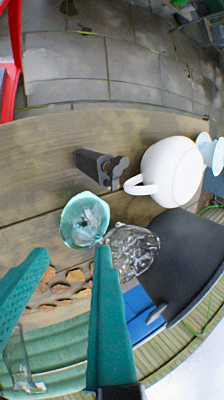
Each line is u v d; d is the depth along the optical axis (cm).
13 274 6.5
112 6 47.2
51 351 85.1
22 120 13.4
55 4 32.5
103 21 54.9
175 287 20.7
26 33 40.1
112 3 45.0
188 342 130.4
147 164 21.5
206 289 15.8
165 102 115.1
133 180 23.5
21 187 16.5
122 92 92.6
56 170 18.1
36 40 46.6
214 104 160.0
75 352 86.8
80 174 20.1
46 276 23.6
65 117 15.9
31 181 16.9
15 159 14.8
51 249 22.4
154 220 32.8
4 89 44.9
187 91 123.0
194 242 23.2
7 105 50.9
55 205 20.0
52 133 15.9
